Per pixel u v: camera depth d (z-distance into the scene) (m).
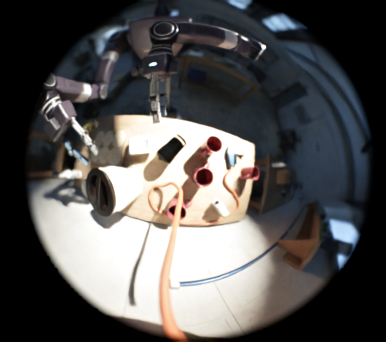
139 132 0.370
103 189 0.141
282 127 2.240
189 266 0.156
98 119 0.262
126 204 0.205
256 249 0.215
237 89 1.508
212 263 0.176
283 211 0.596
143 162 0.374
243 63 1.435
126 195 0.202
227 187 0.479
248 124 1.740
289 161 1.996
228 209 0.485
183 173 0.425
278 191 0.682
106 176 0.135
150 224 0.366
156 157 0.394
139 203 0.354
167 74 0.123
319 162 0.754
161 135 0.403
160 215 0.380
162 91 0.187
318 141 0.733
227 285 0.067
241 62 1.419
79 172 0.187
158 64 0.079
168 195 0.400
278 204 0.694
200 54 0.561
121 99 0.966
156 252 0.189
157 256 0.170
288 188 0.804
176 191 0.412
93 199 0.113
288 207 0.676
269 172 0.621
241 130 1.651
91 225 0.102
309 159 1.147
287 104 1.676
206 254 0.229
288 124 1.910
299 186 1.153
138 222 0.339
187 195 0.425
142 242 0.212
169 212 0.337
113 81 0.644
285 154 2.190
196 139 0.451
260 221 0.500
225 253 0.231
